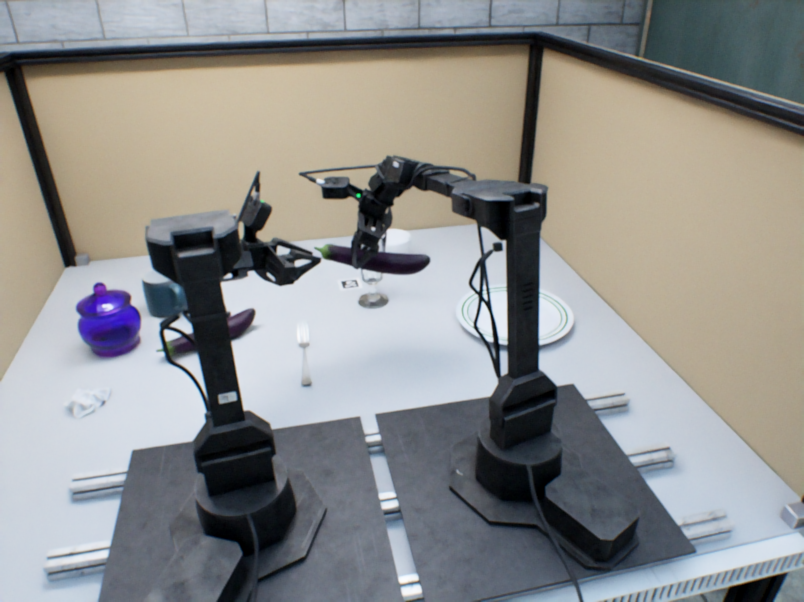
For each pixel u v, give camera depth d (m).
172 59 1.481
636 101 1.255
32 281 1.420
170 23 1.503
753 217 0.977
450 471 0.938
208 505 0.790
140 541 0.837
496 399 0.848
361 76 1.601
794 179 0.889
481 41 1.597
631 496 0.904
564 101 1.562
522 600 0.802
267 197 1.704
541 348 1.304
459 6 1.627
